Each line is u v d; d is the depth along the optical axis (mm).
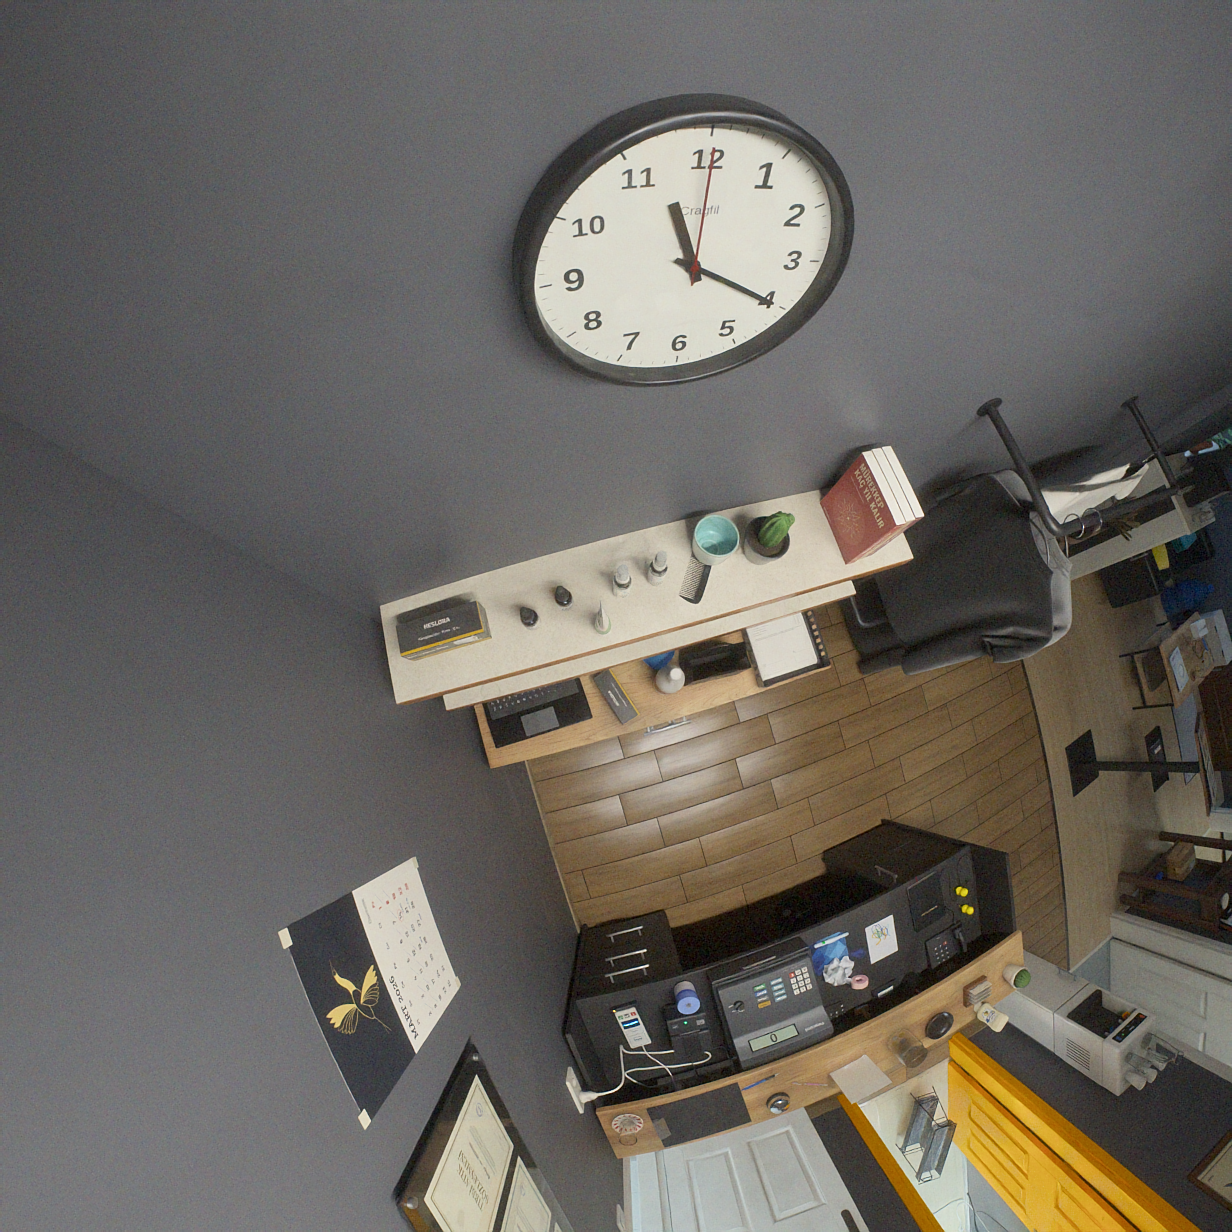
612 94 177
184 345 234
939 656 1196
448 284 300
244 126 124
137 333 201
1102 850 2039
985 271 354
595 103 182
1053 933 1933
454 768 1218
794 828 2179
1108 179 202
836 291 392
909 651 1392
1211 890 1283
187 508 406
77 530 256
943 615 1158
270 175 158
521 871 1496
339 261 241
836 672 2351
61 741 211
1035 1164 917
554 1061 996
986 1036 1676
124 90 76
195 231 164
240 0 69
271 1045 288
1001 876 1239
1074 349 512
